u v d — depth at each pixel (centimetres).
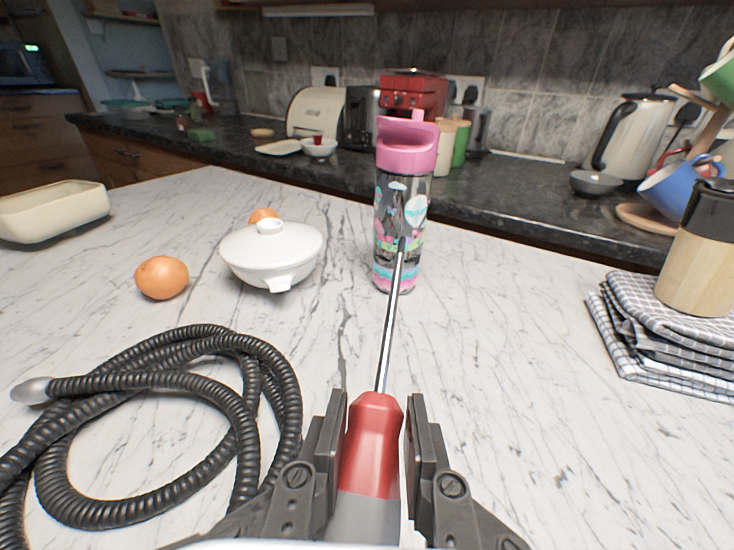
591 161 77.5
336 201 71.9
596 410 29.8
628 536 21.7
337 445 10.9
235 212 64.0
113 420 26.7
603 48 86.1
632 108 71.4
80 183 55.0
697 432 28.4
